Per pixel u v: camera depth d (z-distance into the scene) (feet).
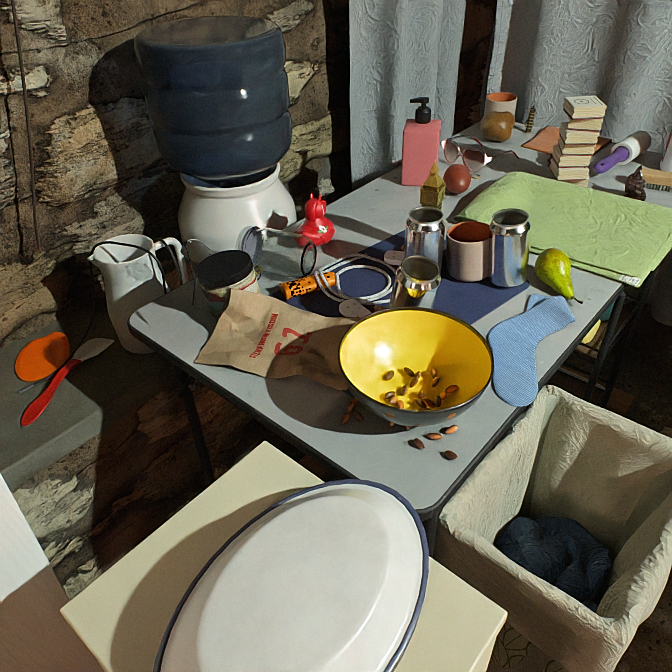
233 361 2.814
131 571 1.309
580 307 3.127
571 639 2.366
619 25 5.051
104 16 3.607
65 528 3.624
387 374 2.661
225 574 1.141
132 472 3.956
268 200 3.895
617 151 4.415
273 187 3.942
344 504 1.255
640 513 3.239
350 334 2.597
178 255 3.820
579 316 3.067
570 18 5.270
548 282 3.218
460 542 2.582
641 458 3.034
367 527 1.213
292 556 1.167
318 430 2.504
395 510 1.307
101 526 3.949
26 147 3.586
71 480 3.532
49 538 3.620
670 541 2.523
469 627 1.192
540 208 3.887
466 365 2.612
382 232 3.825
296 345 2.922
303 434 2.489
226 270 2.964
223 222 3.816
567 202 3.896
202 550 1.342
